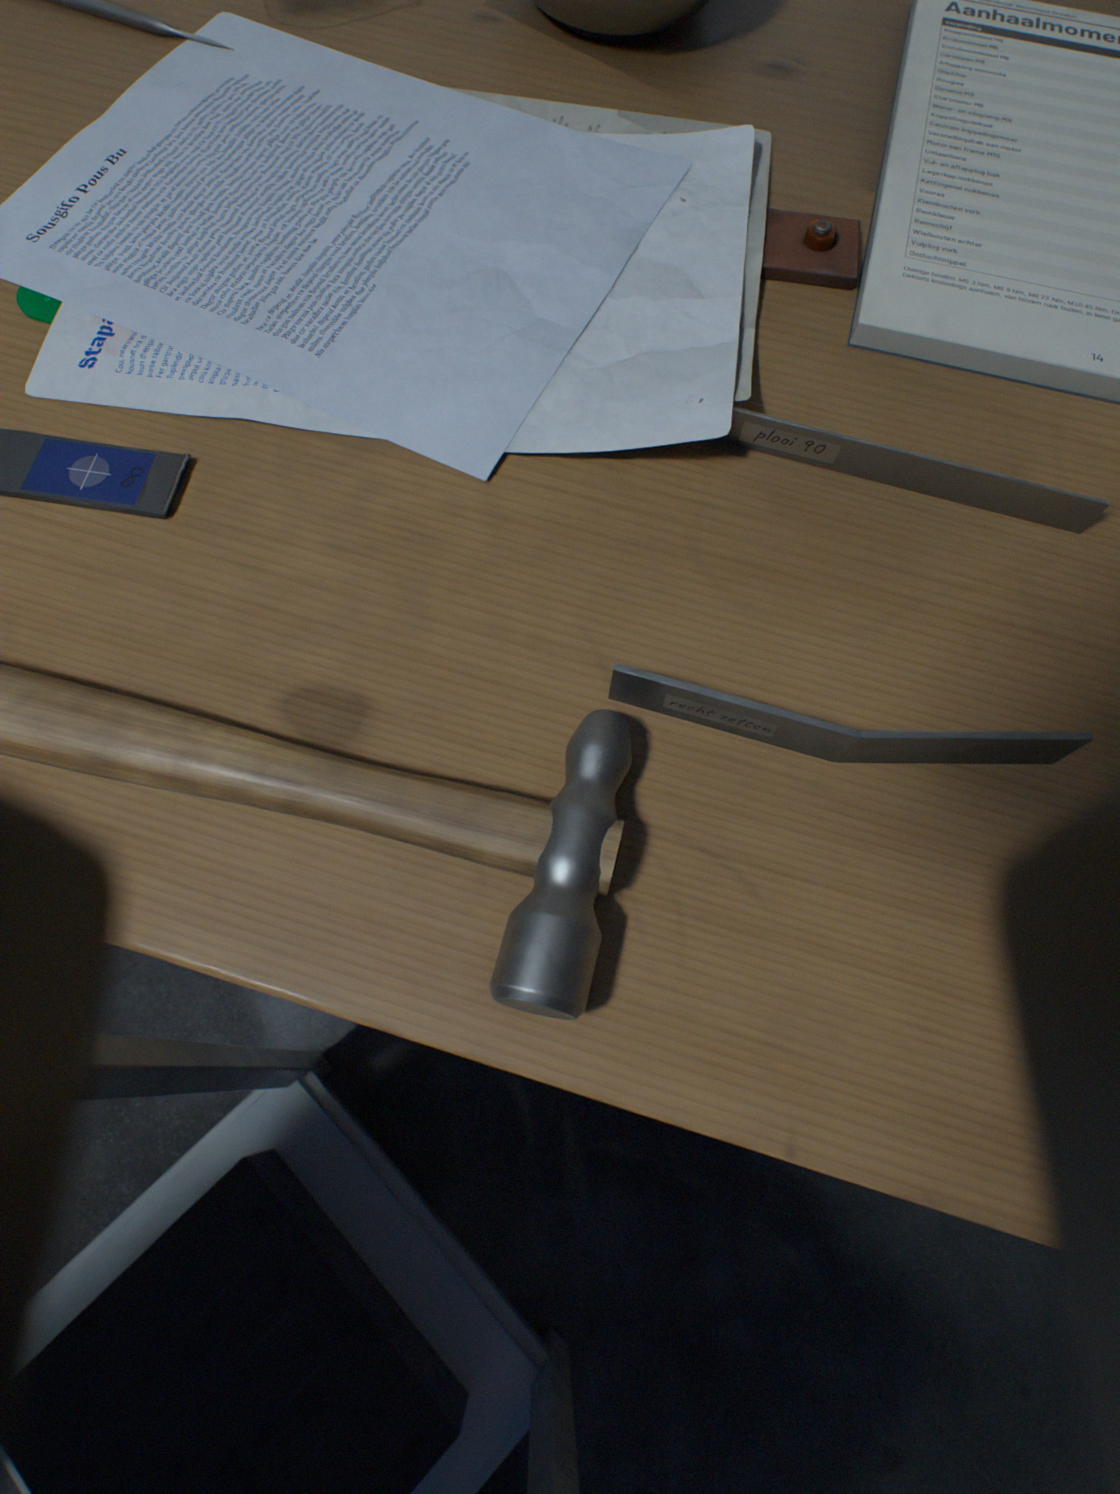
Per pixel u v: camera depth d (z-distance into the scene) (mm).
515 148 419
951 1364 989
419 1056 1098
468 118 428
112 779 283
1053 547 343
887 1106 262
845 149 433
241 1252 795
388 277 380
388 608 323
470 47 456
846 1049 268
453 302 376
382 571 329
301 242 386
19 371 361
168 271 380
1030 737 283
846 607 329
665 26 445
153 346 364
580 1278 1010
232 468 346
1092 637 328
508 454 353
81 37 449
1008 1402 977
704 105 443
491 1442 827
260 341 364
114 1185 1033
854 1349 992
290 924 277
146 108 423
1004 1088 265
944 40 450
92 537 331
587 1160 1058
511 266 387
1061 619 330
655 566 334
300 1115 932
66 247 385
